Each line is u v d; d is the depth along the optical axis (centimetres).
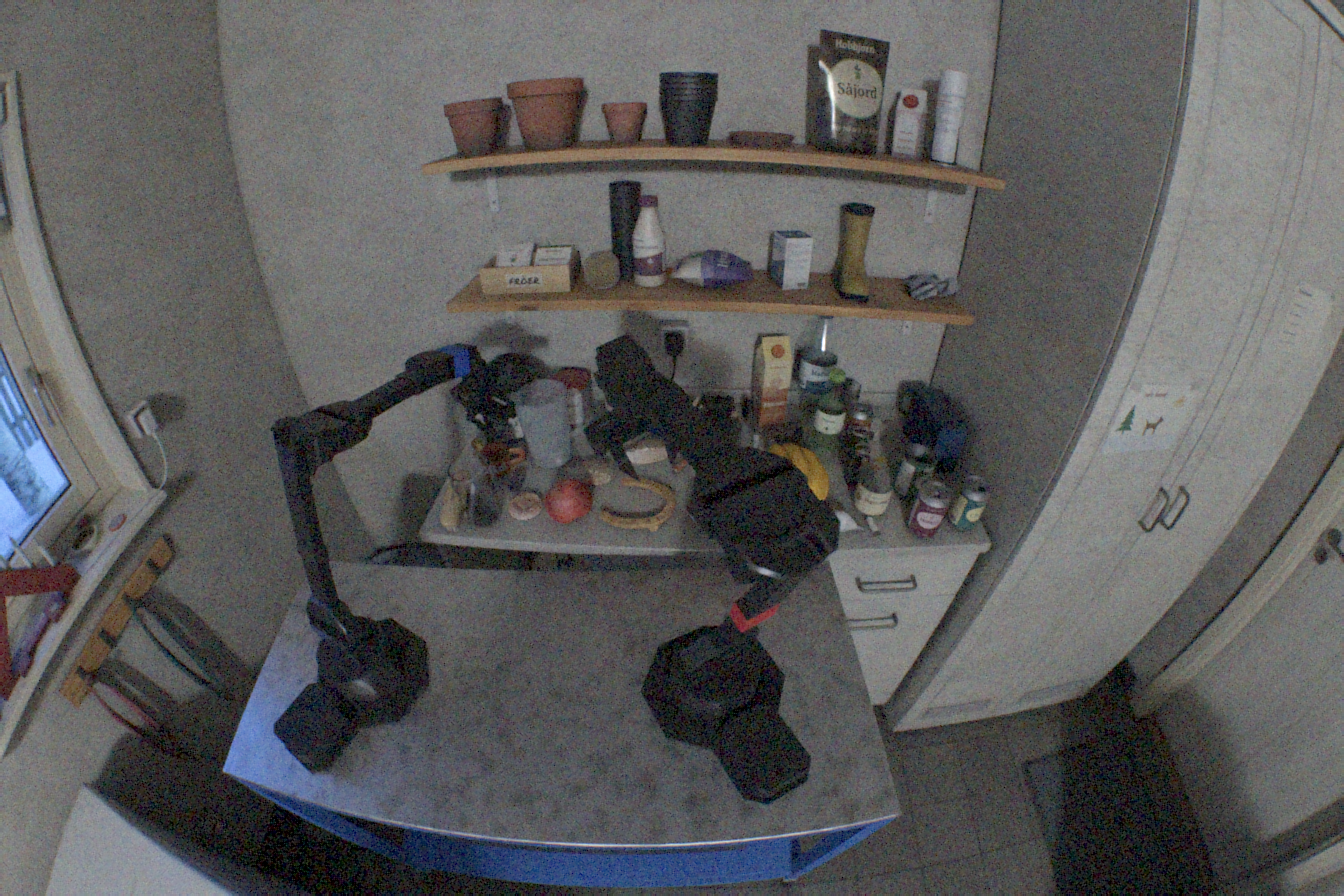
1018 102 81.9
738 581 41.5
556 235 114.5
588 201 110.0
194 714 79.7
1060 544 88.7
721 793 58.4
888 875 105.3
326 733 55.1
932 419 112.8
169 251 80.3
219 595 98.4
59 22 27.2
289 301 121.6
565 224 113.0
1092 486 79.6
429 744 60.6
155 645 72.9
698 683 64.7
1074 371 74.7
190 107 74.9
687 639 70.5
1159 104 46.4
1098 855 94.7
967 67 89.0
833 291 108.7
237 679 98.9
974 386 110.8
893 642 121.5
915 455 108.7
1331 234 45.6
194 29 66.0
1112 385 67.0
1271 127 39.2
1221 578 108.5
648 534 99.8
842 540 98.9
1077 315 73.2
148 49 54.9
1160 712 127.4
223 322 102.7
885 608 112.0
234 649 100.4
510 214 111.2
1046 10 65.1
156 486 80.6
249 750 52.1
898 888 101.6
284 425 52.5
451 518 96.0
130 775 52.6
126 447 71.0
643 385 56.2
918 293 106.8
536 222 112.6
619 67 92.9
